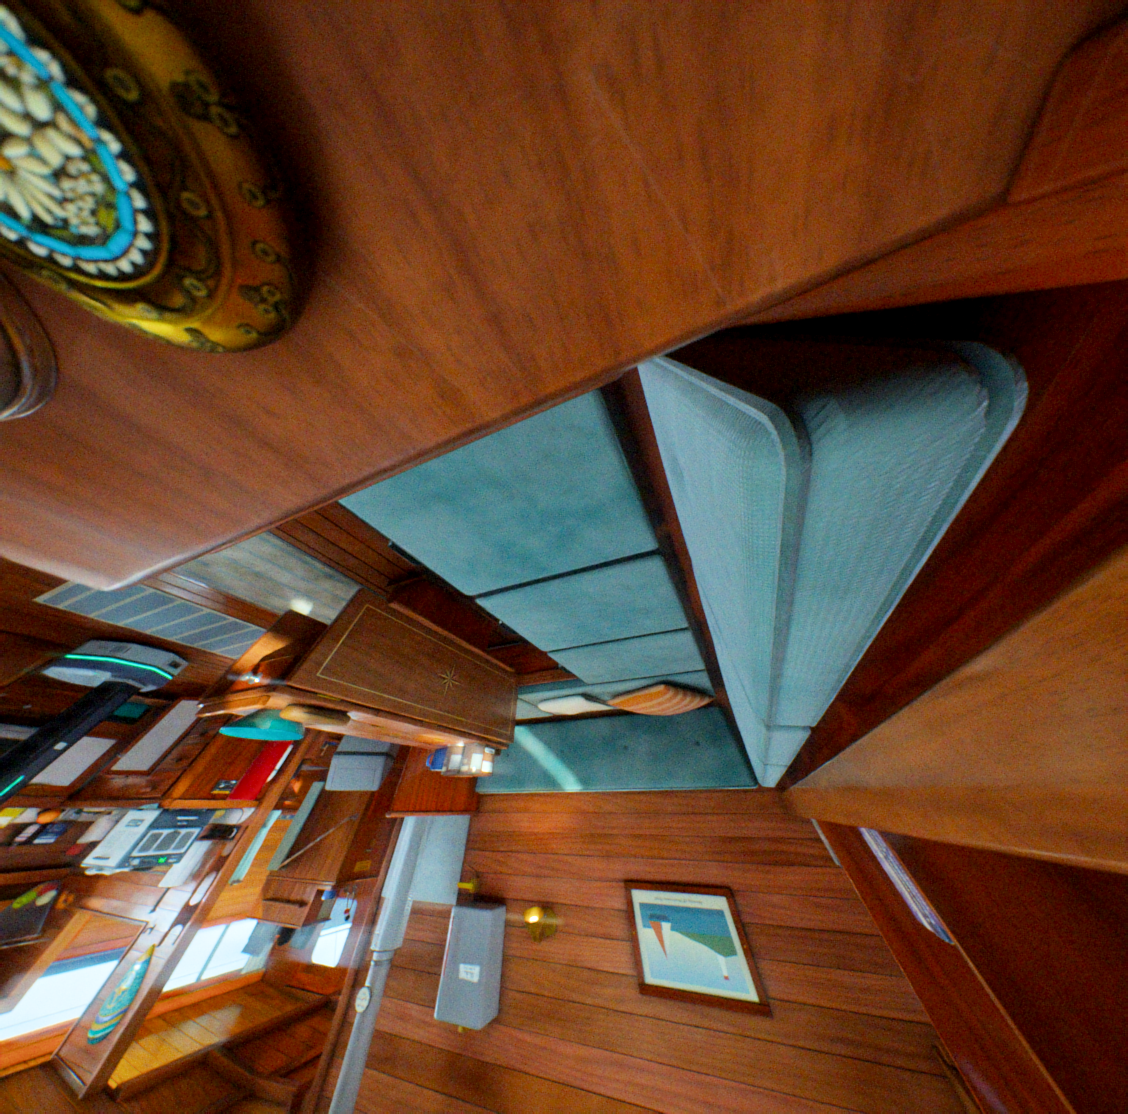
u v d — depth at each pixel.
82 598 1.524
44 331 0.060
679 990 1.025
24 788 2.144
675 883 1.223
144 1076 1.377
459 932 1.268
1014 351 0.097
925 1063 0.810
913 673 0.210
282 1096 1.319
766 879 1.144
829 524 0.102
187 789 1.935
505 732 1.248
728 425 0.112
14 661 1.798
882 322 0.130
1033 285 0.068
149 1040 2.257
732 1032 0.942
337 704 0.753
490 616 1.611
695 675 1.320
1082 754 0.101
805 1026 0.907
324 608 1.599
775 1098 0.847
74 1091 1.327
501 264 0.052
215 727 2.257
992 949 0.291
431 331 0.060
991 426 0.073
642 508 0.596
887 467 0.083
